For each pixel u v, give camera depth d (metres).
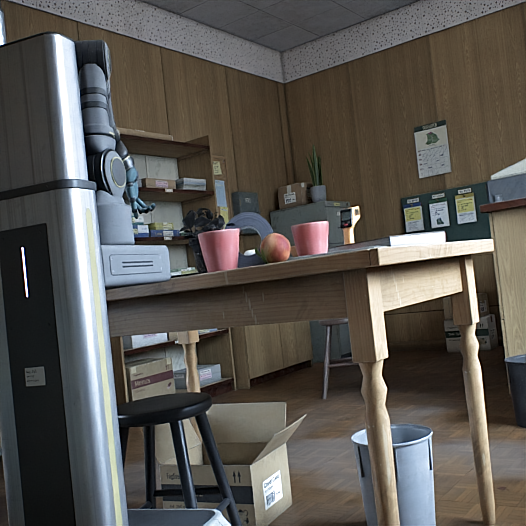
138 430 4.014
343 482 2.517
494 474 2.384
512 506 2.066
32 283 1.264
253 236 6.084
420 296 1.690
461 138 5.734
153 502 2.010
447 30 5.767
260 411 2.433
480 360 4.968
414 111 5.971
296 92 6.689
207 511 1.571
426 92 5.899
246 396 4.726
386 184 6.158
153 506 2.013
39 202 1.259
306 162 6.654
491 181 3.265
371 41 6.176
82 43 1.552
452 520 2.018
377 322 1.439
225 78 5.985
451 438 2.932
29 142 1.283
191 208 5.242
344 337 5.979
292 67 6.690
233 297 1.662
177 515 1.573
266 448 2.122
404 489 1.860
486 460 1.942
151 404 1.886
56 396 1.248
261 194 6.255
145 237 4.460
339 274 1.484
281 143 6.625
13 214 1.280
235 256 1.705
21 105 1.289
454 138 5.769
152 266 1.516
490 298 5.644
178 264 5.205
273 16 5.820
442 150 5.829
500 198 3.240
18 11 4.272
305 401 4.246
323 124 6.523
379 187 6.200
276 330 5.391
